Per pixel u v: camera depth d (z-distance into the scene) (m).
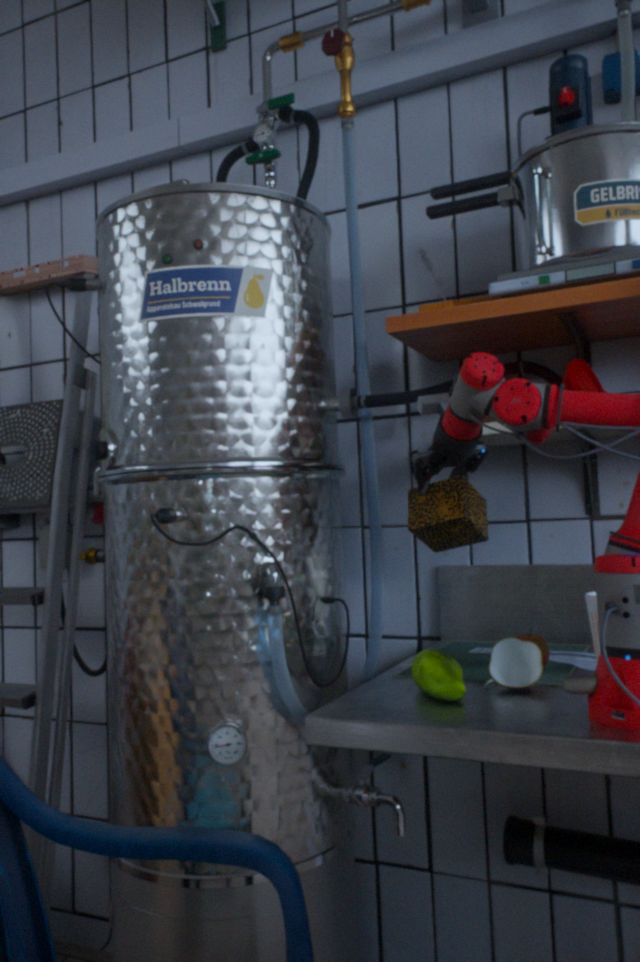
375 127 1.804
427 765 1.697
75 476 2.141
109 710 1.449
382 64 1.737
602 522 1.563
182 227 1.360
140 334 1.377
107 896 2.040
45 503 1.943
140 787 1.344
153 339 1.364
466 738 0.961
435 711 1.056
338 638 1.461
